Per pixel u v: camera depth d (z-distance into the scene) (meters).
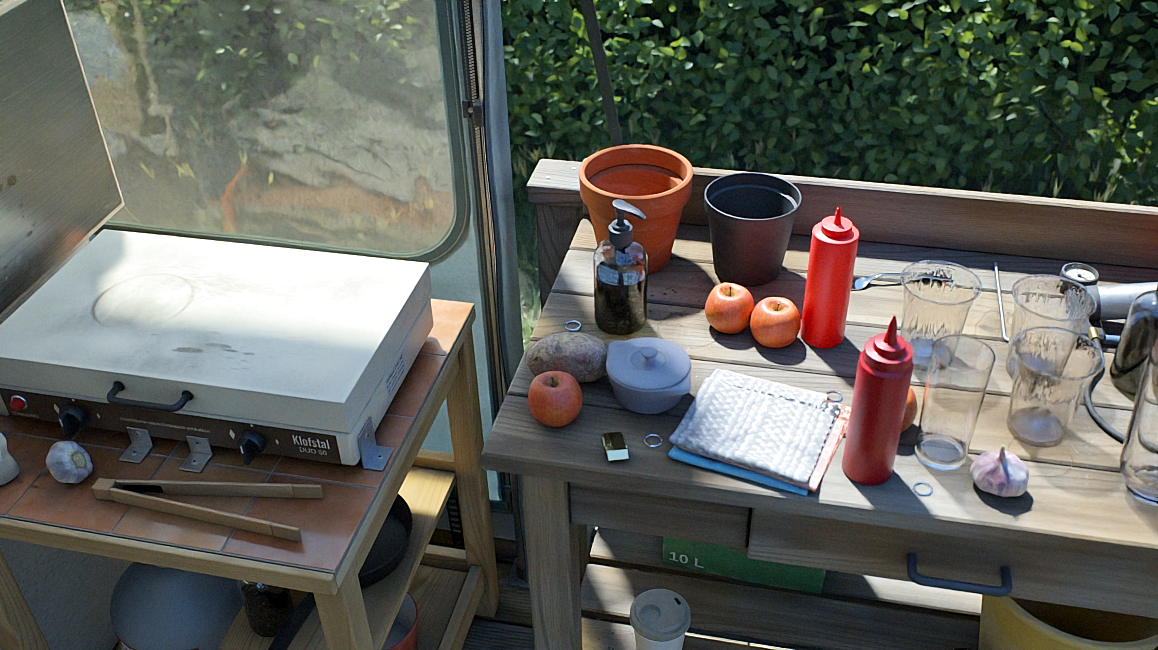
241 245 1.659
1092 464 1.208
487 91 1.522
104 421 1.478
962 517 1.149
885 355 1.097
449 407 1.815
